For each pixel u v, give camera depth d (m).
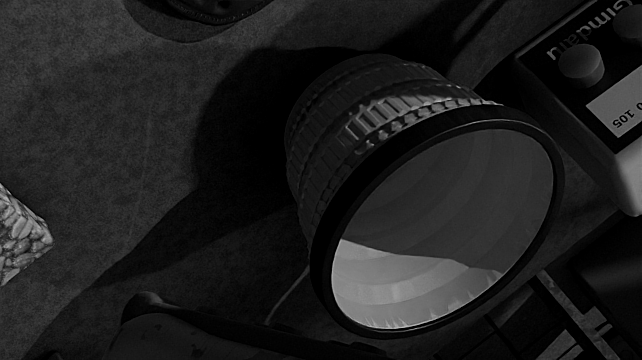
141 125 0.502
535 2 0.562
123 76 0.484
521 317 2.113
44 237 0.495
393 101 0.489
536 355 2.207
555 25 0.571
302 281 0.605
